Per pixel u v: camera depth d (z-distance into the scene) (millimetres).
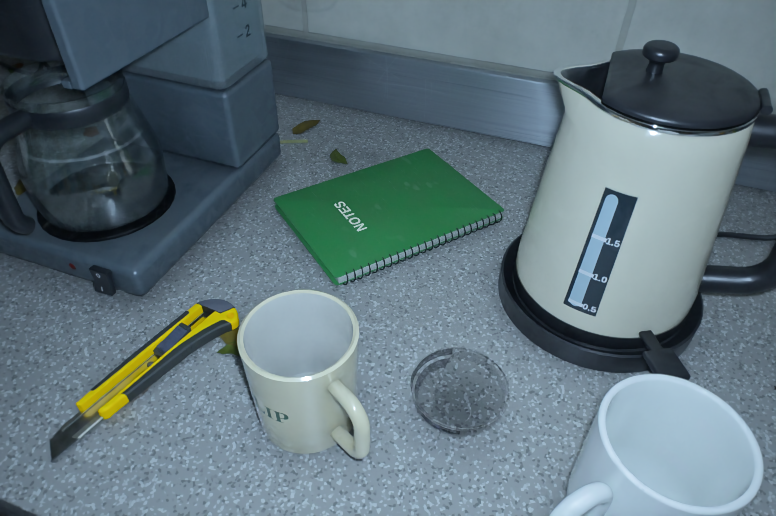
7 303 541
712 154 383
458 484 417
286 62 820
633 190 404
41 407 459
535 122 743
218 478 417
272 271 578
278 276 572
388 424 452
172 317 531
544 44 692
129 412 456
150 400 465
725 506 287
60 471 420
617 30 654
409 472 423
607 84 408
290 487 413
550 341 495
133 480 415
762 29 604
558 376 488
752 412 465
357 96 813
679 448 370
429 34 734
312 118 807
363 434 372
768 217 655
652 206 406
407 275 576
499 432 448
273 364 454
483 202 647
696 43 634
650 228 416
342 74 800
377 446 438
